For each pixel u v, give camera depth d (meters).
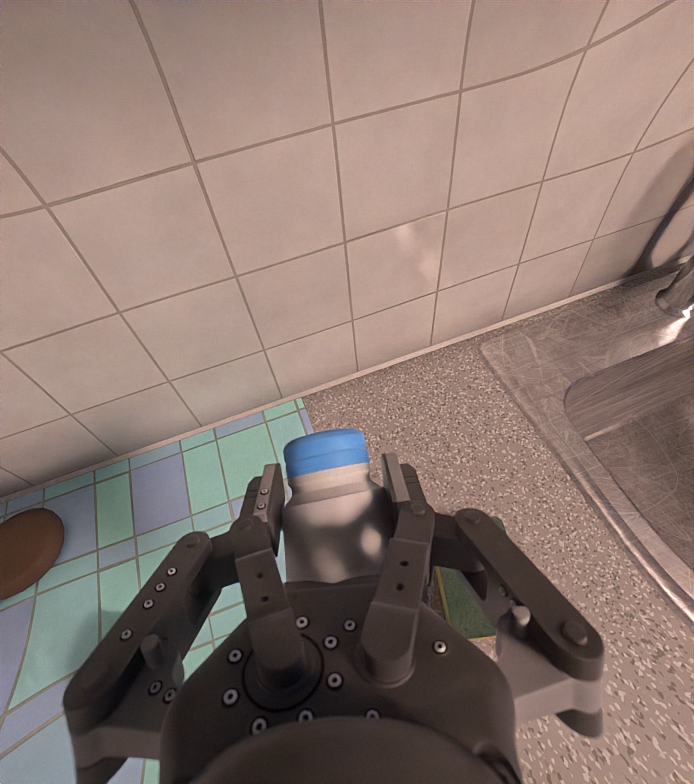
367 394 0.527
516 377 0.517
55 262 0.310
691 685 0.347
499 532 0.146
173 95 0.259
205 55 0.250
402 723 0.076
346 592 0.130
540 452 0.462
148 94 0.254
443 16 0.277
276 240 0.360
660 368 0.562
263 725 0.097
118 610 0.410
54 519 0.459
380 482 0.460
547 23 0.305
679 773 0.328
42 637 0.405
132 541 0.449
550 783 0.323
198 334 0.408
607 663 0.352
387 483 0.183
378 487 0.185
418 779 0.069
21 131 0.250
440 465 0.464
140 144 0.273
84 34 0.231
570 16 0.309
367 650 0.103
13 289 0.314
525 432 0.477
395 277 0.439
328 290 0.421
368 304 0.455
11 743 0.371
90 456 0.488
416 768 0.070
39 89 0.240
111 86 0.246
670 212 0.513
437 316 0.512
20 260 0.301
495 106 0.335
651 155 0.433
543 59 0.321
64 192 0.278
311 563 0.167
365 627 0.109
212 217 0.326
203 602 0.153
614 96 0.367
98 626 0.404
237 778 0.071
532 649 0.115
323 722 0.074
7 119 0.246
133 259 0.330
